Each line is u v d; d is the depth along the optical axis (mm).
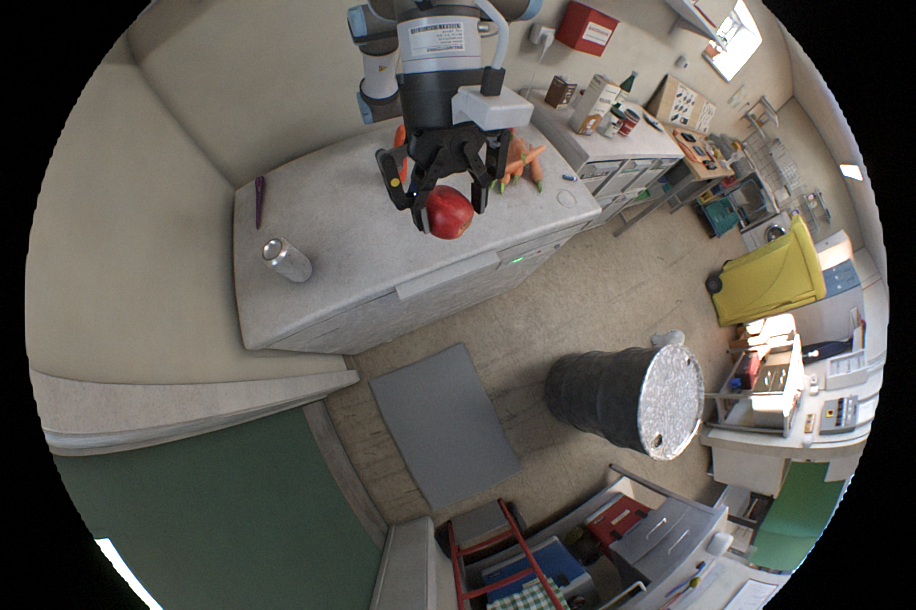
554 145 718
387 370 1243
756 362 1120
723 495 930
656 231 1748
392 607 414
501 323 1373
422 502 1071
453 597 598
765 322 1216
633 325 1470
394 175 180
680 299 1595
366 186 548
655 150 710
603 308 1472
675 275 1652
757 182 1671
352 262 495
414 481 1101
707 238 1903
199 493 244
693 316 1575
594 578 709
